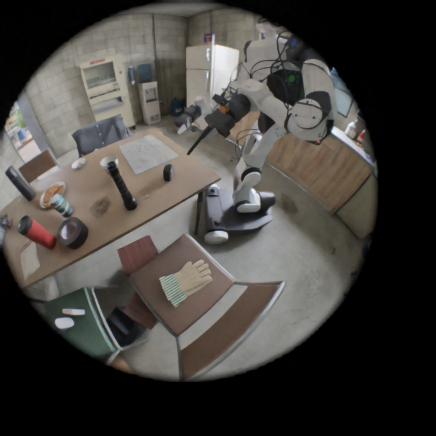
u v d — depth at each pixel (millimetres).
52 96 1507
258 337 616
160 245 1171
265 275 953
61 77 1396
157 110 2755
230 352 189
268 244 1137
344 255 896
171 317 490
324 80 171
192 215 1376
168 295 543
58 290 790
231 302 840
